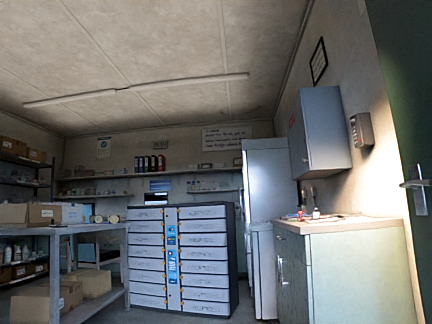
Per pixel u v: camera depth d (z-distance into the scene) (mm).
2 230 1406
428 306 609
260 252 1985
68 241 2933
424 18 566
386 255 908
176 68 2619
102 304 1821
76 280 1984
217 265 2101
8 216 1465
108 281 2178
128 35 2034
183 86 3026
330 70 1572
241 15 1882
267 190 2648
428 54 561
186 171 3994
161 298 2223
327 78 1642
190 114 3932
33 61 2243
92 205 2874
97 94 2953
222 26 2000
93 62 2370
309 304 913
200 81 2826
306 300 948
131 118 3939
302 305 1014
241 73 2774
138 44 2169
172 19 1891
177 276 2208
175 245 2260
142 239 2381
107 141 4491
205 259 2157
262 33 2105
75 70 2472
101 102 3283
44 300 1459
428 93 571
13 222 1449
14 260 2968
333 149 1406
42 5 1634
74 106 3323
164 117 3993
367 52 1097
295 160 1751
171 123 4281
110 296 2021
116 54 2283
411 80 626
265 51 2374
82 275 2012
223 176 4143
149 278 2295
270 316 1886
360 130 1127
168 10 1791
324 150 1411
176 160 4278
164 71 2661
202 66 2610
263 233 2008
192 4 1747
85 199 4350
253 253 1992
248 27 2025
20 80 2537
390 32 693
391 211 1007
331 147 1409
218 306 2041
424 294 621
